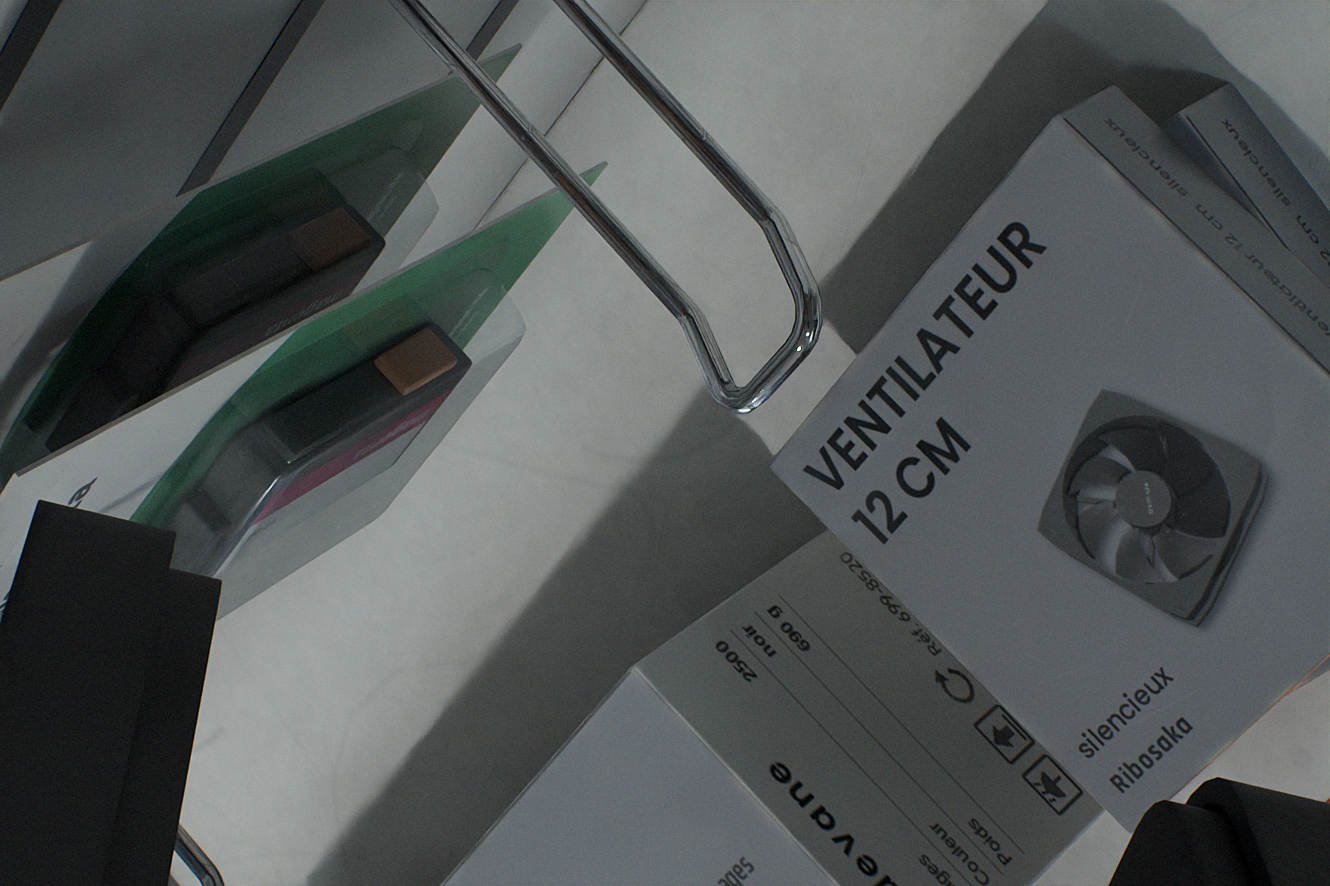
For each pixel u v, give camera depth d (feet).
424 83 2.152
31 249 1.855
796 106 2.338
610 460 2.587
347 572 2.834
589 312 2.539
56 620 0.304
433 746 2.853
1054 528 2.106
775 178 2.375
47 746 0.284
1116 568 2.087
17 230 1.811
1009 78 2.217
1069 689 2.149
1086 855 2.443
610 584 2.641
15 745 0.283
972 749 2.360
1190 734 2.102
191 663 0.312
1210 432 2.003
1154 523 2.055
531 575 2.694
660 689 2.213
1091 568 2.100
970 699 2.400
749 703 2.255
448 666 2.801
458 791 2.856
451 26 2.090
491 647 2.758
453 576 2.753
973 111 2.246
